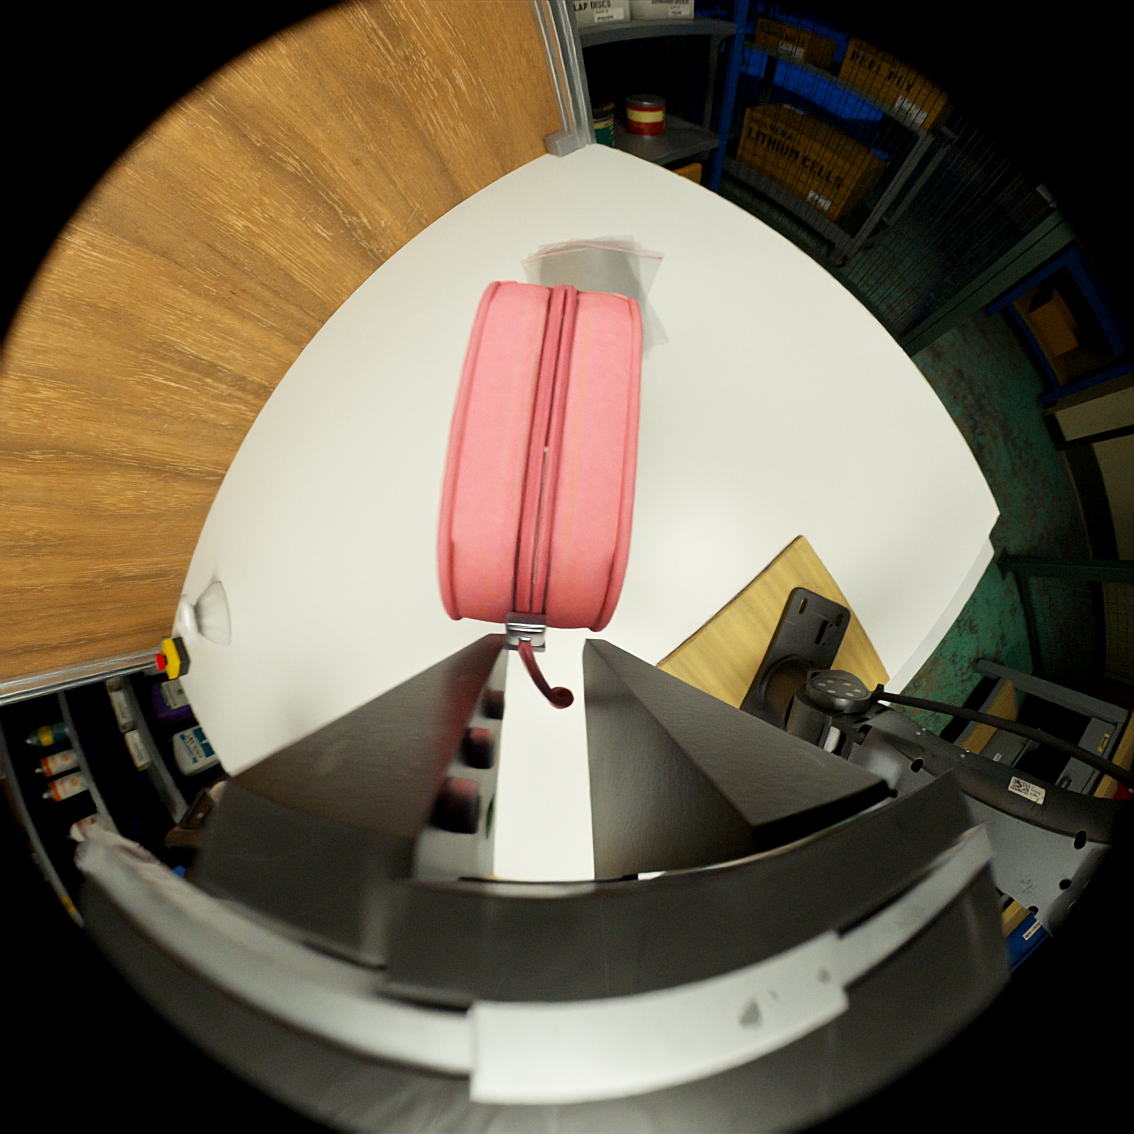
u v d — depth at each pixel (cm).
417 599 36.2
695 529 31.6
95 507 19.5
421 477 35.5
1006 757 49.3
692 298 30.2
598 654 9.0
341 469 37.3
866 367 27.2
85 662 24.1
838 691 17.8
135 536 29.7
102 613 27.0
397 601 36.6
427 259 34.7
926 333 62.9
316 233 24.0
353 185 21.1
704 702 5.3
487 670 6.6
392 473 36.1
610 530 7.1
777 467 30.0
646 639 32.7
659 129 43.3
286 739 41.9
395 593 36.6
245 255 19.0
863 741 13.7
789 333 28.7
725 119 35.9
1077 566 36.0
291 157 12.1
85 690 147.4
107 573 26.0
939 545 26.7
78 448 12.9
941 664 89.1
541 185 31.7
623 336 7.0
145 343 15.4
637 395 7.0
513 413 6.7
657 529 32.1
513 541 7.0
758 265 28.5
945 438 25.6
